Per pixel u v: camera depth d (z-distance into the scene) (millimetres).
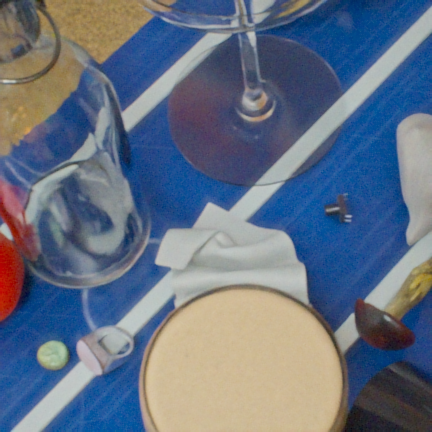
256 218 591
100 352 545
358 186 596
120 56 645
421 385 493
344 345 553
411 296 541
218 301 383
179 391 369
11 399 555
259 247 565
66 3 1838
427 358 549
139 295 576
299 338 376
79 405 551
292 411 366
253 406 366
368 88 621
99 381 556
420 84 622
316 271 575
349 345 553
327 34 642
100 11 1826
